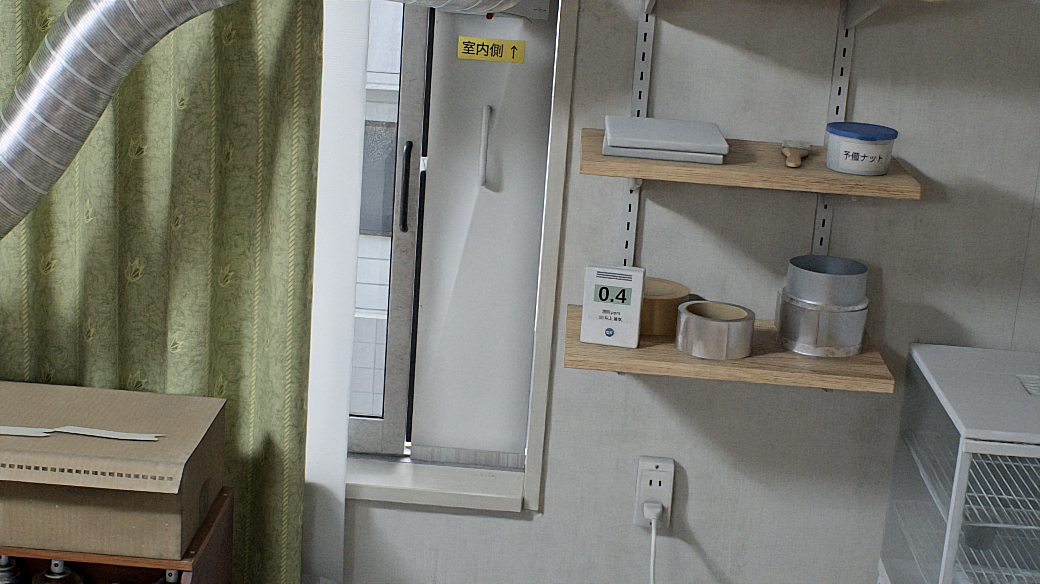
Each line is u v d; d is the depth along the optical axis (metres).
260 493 2.260
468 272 2.343
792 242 2.219
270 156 2.165
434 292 2.352
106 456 1.920
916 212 2.202
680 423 2.292
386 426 2.402
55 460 1.912
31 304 2.186
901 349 2.252
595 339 2.067
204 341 2.184
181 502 1.929
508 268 2.339
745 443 2.296
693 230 2.221
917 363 2.126
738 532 2.331
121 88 2.115
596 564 2.352
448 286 2.349
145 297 2.223
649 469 2.287
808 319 2.081
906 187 1.952
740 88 2.169
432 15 2.250
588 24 2.155
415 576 2.368
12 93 1.907
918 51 2.147
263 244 2.203
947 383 2.026
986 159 2.180
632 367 2.023
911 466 2.295
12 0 2.074
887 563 2.250
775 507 2.319
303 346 2.190
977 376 2.063
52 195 2.186
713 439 2.296
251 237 2.208
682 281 2.240
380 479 2.334
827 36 2.147
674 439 2.299
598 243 2.231
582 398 2.288
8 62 2.093
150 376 2.252
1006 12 2.130
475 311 2.358
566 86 2.168
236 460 2.291
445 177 2.308
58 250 2.208
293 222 2.134
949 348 2.174
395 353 2.373
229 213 2.188
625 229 2.213
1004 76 2.151
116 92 2.106
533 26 2.249
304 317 2.179
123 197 2.164
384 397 2.399
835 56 2.143
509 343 2.368
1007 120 2.166
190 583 1.950
